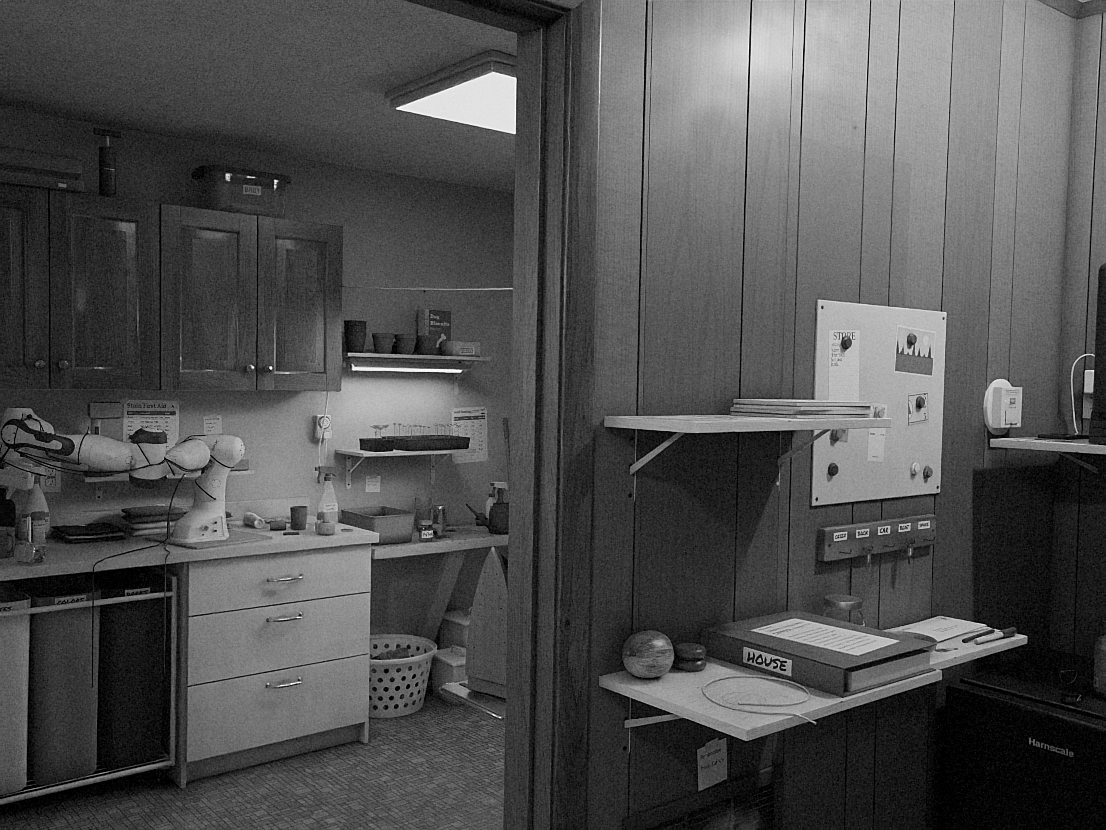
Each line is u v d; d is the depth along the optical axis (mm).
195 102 3617
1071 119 2579
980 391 2368
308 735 4048
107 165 3776
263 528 4167
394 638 4825
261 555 3817
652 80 1667
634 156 1649
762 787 1960
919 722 2263
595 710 1648
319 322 4257
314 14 2701
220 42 2952
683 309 1736
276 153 4424
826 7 1944
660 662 1611
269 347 4119
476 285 5129
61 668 3469
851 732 2101
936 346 2233
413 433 4934
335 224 4627
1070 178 2582
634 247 1658
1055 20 2505
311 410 4592
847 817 2104
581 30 1555
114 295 3740
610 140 1615
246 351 4060
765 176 1856
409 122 3825
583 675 1611
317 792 3667
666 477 1728
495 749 4110
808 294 1950
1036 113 2470
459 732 4296
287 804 3564
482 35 2834
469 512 5163
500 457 5271
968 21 2260
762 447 1884
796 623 1840
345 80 3298
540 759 1617
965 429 2334
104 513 4032
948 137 2236
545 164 1591
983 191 2335
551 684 1593
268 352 4117
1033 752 2132
